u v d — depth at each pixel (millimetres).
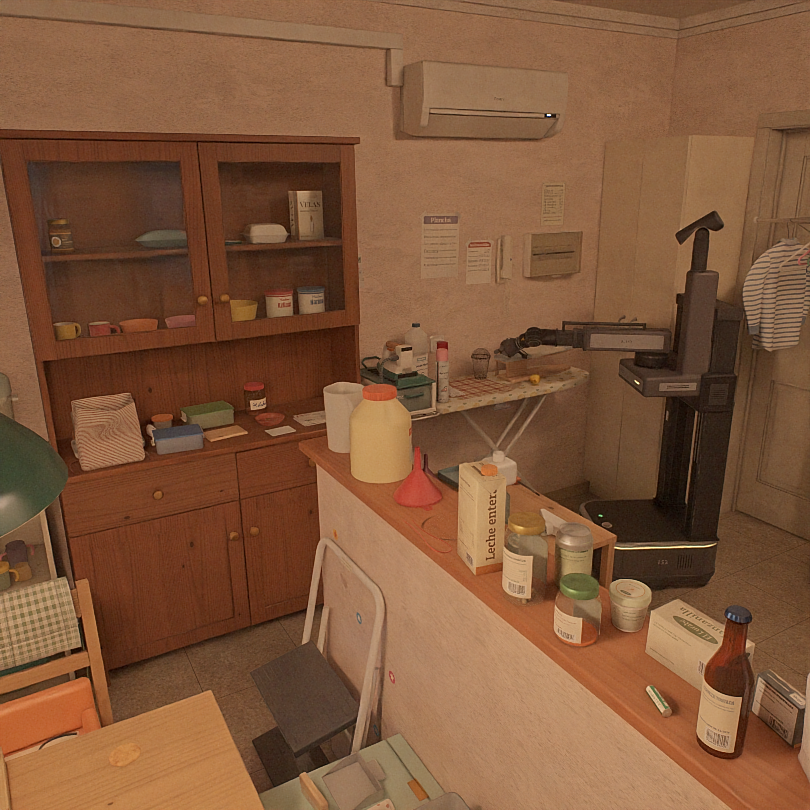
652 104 3772
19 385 2605
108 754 1375
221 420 2912
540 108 3197
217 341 2918
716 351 2935
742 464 3934
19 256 2250
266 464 2722
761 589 3252
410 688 1721
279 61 2769
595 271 3874
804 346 3518
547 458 4058
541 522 1203
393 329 3334
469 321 3540
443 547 1429
